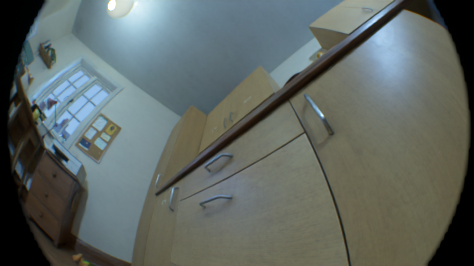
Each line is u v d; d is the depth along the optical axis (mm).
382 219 94
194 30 1556
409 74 120
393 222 77
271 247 193
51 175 336
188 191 549
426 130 77
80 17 814
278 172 286
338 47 296
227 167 437
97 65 1445
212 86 2134
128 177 1267
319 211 178
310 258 137
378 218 100
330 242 133
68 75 981
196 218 402
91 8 829
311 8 1307
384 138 146
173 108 2375
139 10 1212
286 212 220
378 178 130
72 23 761
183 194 570
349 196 154
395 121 136
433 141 60
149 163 1586
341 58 297
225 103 1696
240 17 1470
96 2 802
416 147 89
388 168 122
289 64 1713
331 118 251
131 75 1879
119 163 1259
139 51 1639
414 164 85
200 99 2280
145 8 1217
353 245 105
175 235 432
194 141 1566
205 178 501
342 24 758
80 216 566
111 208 914
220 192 392
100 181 963
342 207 153
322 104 287
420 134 87
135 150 1517
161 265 371
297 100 360
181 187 628
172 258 356
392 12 147
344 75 268
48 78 542
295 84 370
